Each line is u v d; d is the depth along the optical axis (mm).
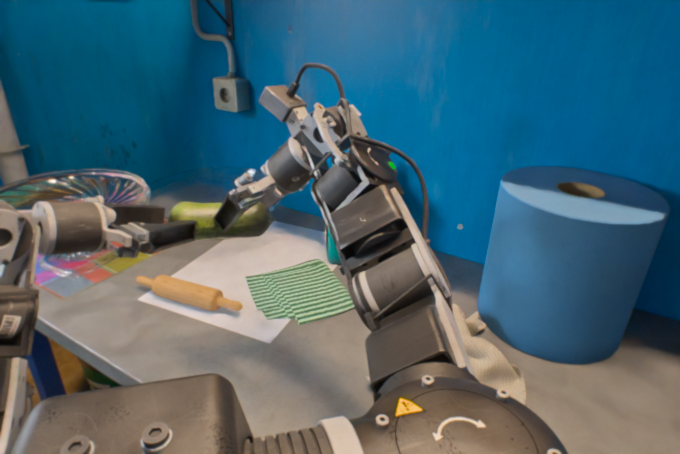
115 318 822
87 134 1697
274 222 1196
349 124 471
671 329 833
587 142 831
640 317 864
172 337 780
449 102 938
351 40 1003
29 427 195
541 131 866
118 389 214
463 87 912
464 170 975
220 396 214
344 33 1005
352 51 1011
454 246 1054
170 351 749
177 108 1383
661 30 719
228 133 1307
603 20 754
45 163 1952
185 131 1402
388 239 448
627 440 615
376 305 416
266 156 1262
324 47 1044
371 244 447
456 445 216
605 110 798
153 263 997
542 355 750
